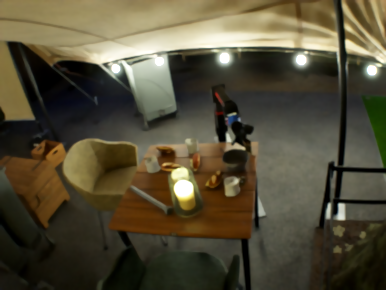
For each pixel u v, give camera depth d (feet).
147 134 11.746
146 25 6.501
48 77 21.136
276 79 14.051
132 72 10.591
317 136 9.562
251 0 5.474
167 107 11.903
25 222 6.637
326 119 10.324
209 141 10.516
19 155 12.592
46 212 8.122
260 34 6.987
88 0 4.577
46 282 6.361
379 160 7.879
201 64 17.786
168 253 5.086
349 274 4.631
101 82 18.153
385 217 6.134
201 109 12.683
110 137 12.142
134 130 12.236
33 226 6.928
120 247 7.166
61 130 13.827
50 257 7.099
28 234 6.714
